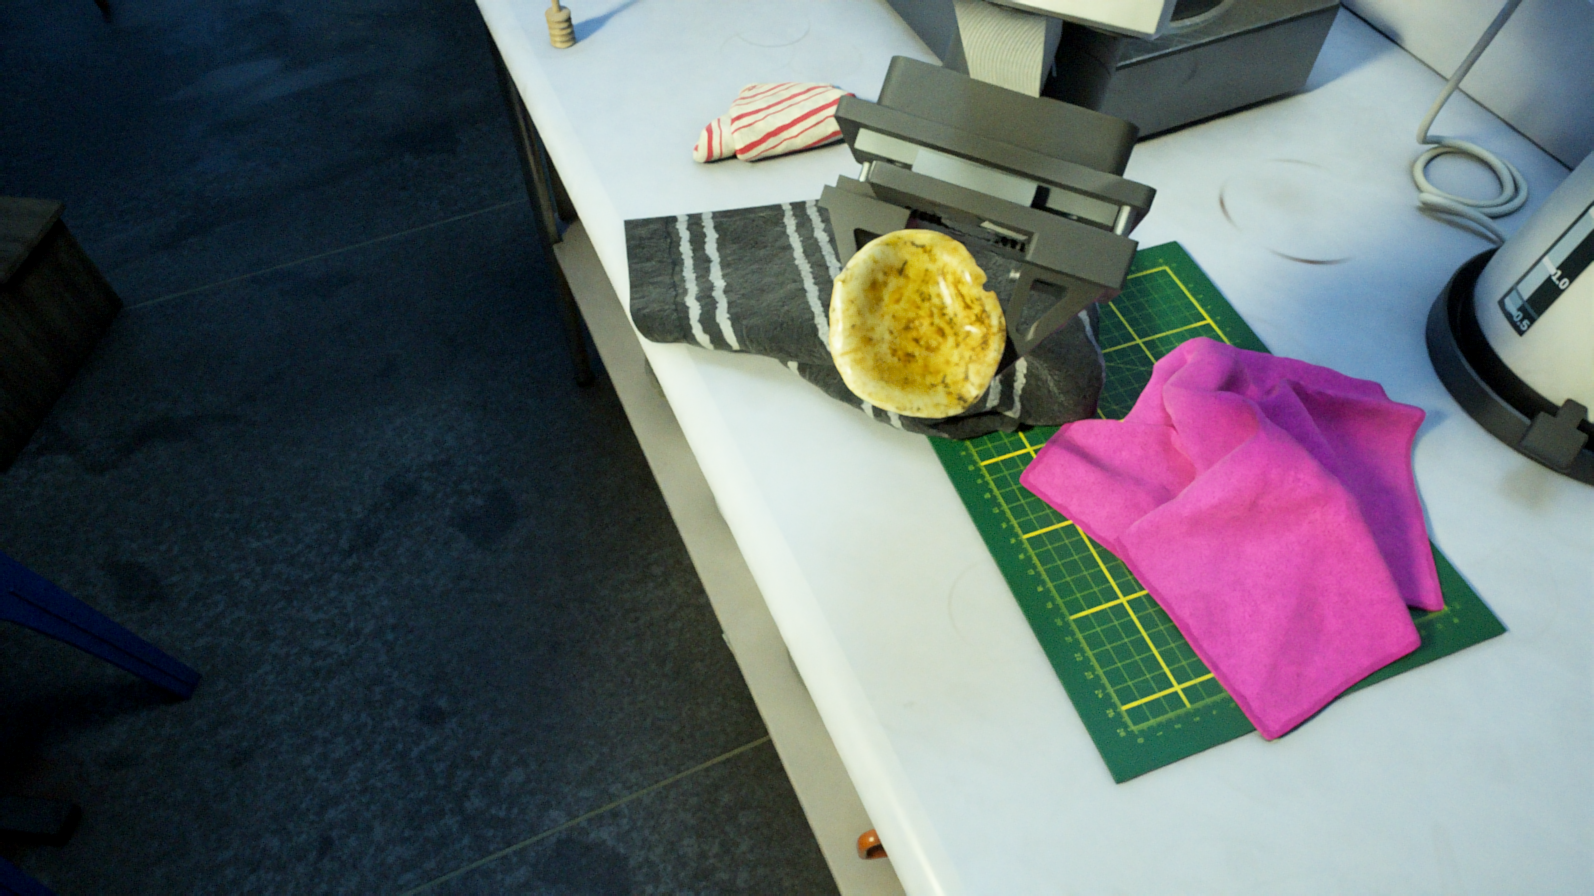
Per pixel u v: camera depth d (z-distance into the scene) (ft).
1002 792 1.518
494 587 5.046
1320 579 1.660
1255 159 2.398
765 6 2.771
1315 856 1.467
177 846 4.308
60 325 5.698
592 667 4.799
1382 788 1.525
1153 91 2.295
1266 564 1.671
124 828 4.350
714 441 1.911
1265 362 1.954
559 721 4.642
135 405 5.709
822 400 1.959
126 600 4.990
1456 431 1.925
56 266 5.632
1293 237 2.240
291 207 6.696
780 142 2.334
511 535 5.224
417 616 4.949
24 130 7.154
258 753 4.546
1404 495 1.816
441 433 5.607
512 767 4.516
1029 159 1.065
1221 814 1.501
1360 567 1.642
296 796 4.435
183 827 4.354
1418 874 1.453
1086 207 1.082
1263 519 1.680
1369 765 1.546
